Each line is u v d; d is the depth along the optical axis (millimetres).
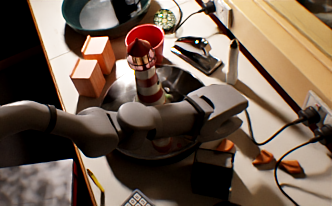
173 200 765
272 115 829
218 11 984
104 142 573
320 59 731
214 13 1018
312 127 813
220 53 978
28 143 1923
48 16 1268
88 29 1043
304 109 769
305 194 709
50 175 871
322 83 707
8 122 465
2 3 1994
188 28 1065
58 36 1188
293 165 737
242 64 938
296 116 813
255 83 893
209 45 910
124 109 614
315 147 760
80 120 560
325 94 692
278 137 793
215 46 997
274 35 809
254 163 764
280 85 844
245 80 905
